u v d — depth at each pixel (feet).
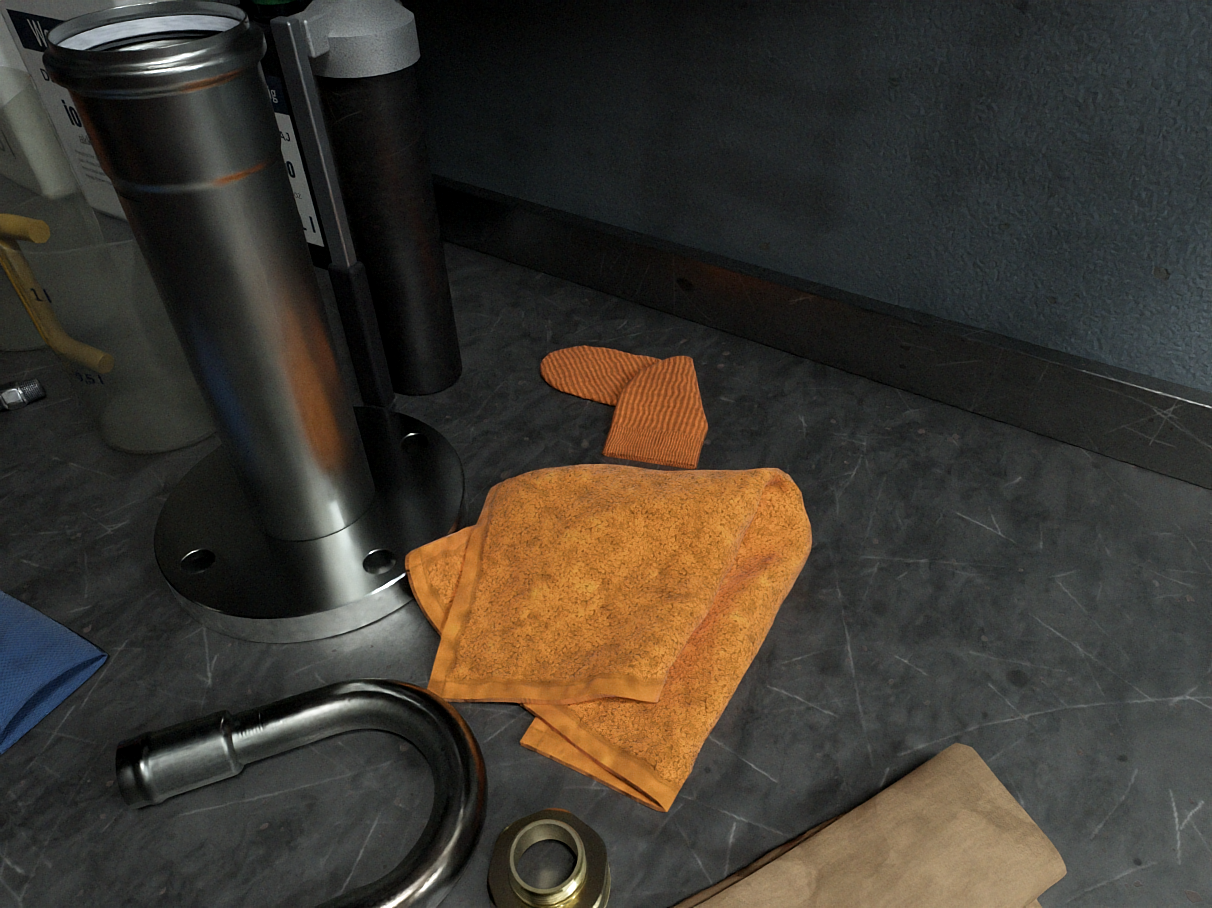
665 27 1.997
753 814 1.309
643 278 2.391
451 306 2.078
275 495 1.581
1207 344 1.724
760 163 2.054
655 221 2.329
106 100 1.105
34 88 2.857
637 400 2.052
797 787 1.341
